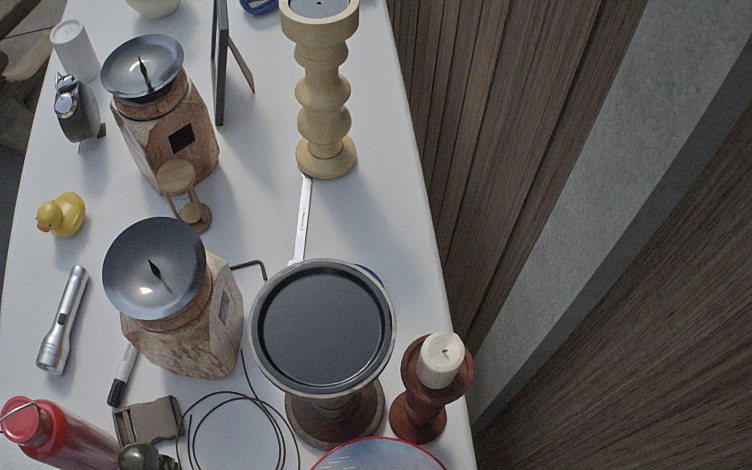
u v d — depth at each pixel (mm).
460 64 1004
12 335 828
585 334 604
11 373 800
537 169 696
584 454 617
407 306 867
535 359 717
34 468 736
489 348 889
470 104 973
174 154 866
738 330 341
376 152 989
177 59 780
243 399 800
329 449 754
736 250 339
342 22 706
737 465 336
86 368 811
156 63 787
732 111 313
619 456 528
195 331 664
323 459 674
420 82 1399
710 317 373
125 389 799
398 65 1084
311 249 906
